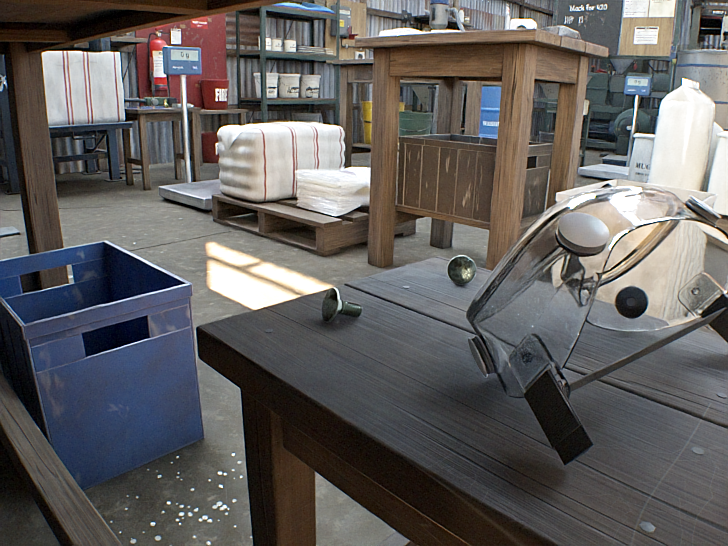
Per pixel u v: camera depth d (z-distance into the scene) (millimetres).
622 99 8445
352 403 274
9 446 635
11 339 786
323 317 371
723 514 195
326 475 332
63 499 537
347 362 317
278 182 2388
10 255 2005
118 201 3032
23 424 659
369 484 302
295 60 5275
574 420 219
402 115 3945
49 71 2904
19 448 612
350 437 258
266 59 5036
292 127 2397
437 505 223
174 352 888
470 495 211
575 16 4730
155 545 725
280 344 337
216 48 4662
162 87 4222
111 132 3609
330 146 2556
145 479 858
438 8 5422
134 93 4321
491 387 292
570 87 1716
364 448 252
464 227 2601
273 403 304
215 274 1856
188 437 948
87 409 797
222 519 783
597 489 213
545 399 234
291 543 397
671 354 332
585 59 1694
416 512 278
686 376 304
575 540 186
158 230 2415
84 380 784
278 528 383
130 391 844
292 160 2406
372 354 327
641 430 252
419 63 1672
